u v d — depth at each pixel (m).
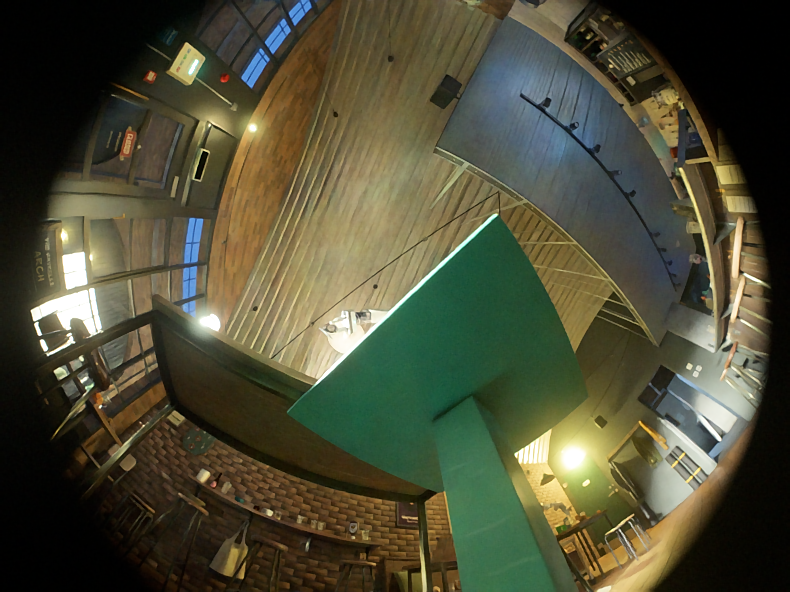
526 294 0.275
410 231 3.349
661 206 1.246
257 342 2.952
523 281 0.268
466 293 0.274
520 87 1.008
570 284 3.585
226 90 0.884
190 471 1.159
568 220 1.461
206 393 0.530
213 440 1.629
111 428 0.481
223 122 1.134
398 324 0.288
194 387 0.523
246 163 1.814
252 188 2.187
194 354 0.472
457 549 0.139
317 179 2.978
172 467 1.046
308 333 3.232
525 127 1.173
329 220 3.229
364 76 1.887
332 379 0.321
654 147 1.059
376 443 0.381
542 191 1.384
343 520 1.590
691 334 1.152
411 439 0.377
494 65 0.933
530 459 3.479
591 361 3.624
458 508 0.186
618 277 1.641
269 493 1.502
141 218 0.857
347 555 1.218
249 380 0.450
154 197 0.900
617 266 1.594
